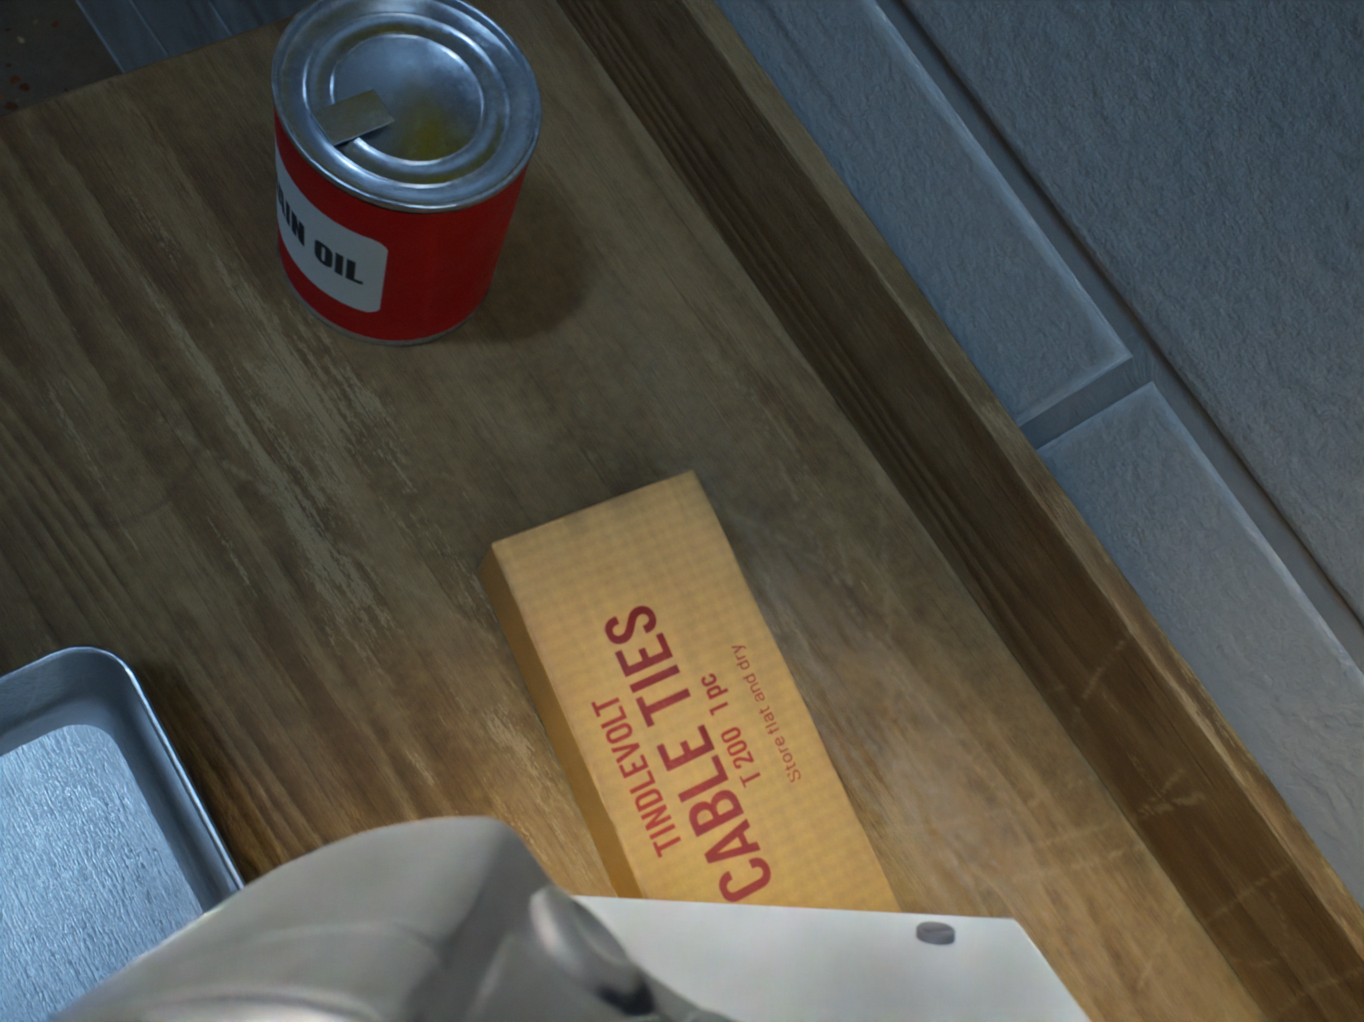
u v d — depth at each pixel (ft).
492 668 1.522
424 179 1.310
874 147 1.544
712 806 1.421
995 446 1.556
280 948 0.245
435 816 1.447
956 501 1.683
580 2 1.808
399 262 1.397
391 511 1.543
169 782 1.310
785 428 1.761
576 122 1.809
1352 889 1.531
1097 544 1.548
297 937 0.251
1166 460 1.417
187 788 1.254
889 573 1.742
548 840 1.480
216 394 1.518
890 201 1.571
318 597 1.482
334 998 0.217
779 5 1.552
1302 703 1.439
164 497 1.461
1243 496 1.359
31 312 1.478
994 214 1.437
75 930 1.286
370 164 1.295
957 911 1.617
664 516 1.514
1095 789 1.740
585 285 1.729
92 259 1.521
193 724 1.395
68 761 1.332
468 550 1.558
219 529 1.470
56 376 1.465
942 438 1.636
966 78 1.366
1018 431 1.563
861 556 1.736
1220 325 1.261
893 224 1.589
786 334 1.811
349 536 1.516
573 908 0.336
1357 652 1.341
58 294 1.495
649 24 1.696
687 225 1.815
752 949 0.573
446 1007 0.240
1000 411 1.564
